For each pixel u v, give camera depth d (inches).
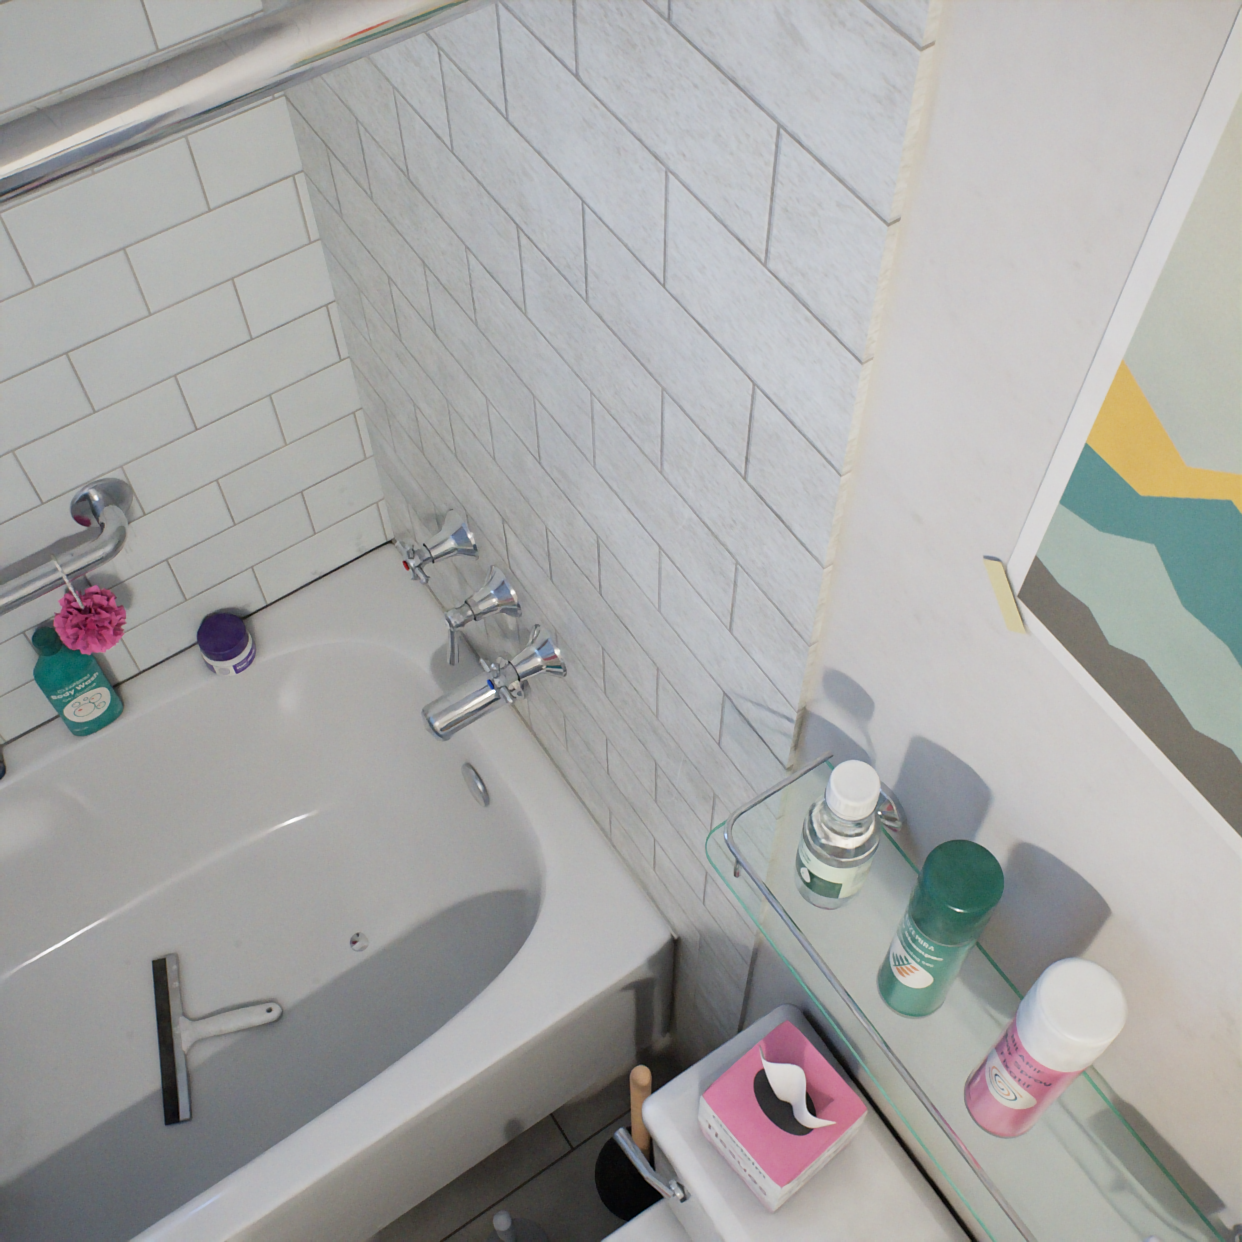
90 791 82.70
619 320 41.80
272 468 76.20
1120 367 24.95
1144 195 22.62
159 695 81.27
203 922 89.66
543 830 76.97
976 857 34.06
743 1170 55.43
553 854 76.25
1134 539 26.93
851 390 32.54
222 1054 85.46
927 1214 56.36
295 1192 67.46
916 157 27.00
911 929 35.79
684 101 32.60
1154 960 34.09
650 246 37.70
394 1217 82.51
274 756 89.32
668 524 46.46
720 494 41.71
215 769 87.55
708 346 37.66
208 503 75.29
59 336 62.36
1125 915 34.22
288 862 91.62
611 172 37.53
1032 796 35.26
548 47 37.11
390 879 90.83
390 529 86.01
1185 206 21.94
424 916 89.50
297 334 70.35
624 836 73.37
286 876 91.19
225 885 90.83
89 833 85.15
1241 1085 33.47
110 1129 83.24
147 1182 81.68
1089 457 26.88
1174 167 21.76
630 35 33.22
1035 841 36.28
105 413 66.93
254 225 64.13
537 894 78.50
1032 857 36.84
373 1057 85.26
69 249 59.55
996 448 29.38
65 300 61.22
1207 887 30.64
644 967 73.84
